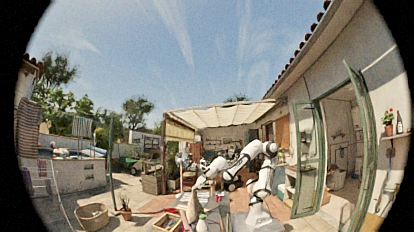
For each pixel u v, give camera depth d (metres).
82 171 1.393
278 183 2.320
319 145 1.349
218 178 4.208
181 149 8.517
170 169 3.120
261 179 0.726
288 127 2.487
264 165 0.793
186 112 3.001
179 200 0.960
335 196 1.211
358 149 1.723
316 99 1.492
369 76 0.402
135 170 3.512
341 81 0.879
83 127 1.039
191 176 2.978
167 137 2.920
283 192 1.915
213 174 0.752
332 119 2.187
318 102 1.507
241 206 1.992
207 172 0.753
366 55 0.358
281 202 1.851
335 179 1.495
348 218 0.472
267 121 4.105
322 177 1.228
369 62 0.348
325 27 0.659
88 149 2.450
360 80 0.496
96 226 0.579
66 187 0.820
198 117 3.793
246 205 2.013
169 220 0.606
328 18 0.525
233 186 2.982
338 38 0.695
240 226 0.643
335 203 1.009
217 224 0.605
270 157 0.762
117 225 0.877
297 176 1.368
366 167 0.302
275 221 0.619
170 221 0.588
